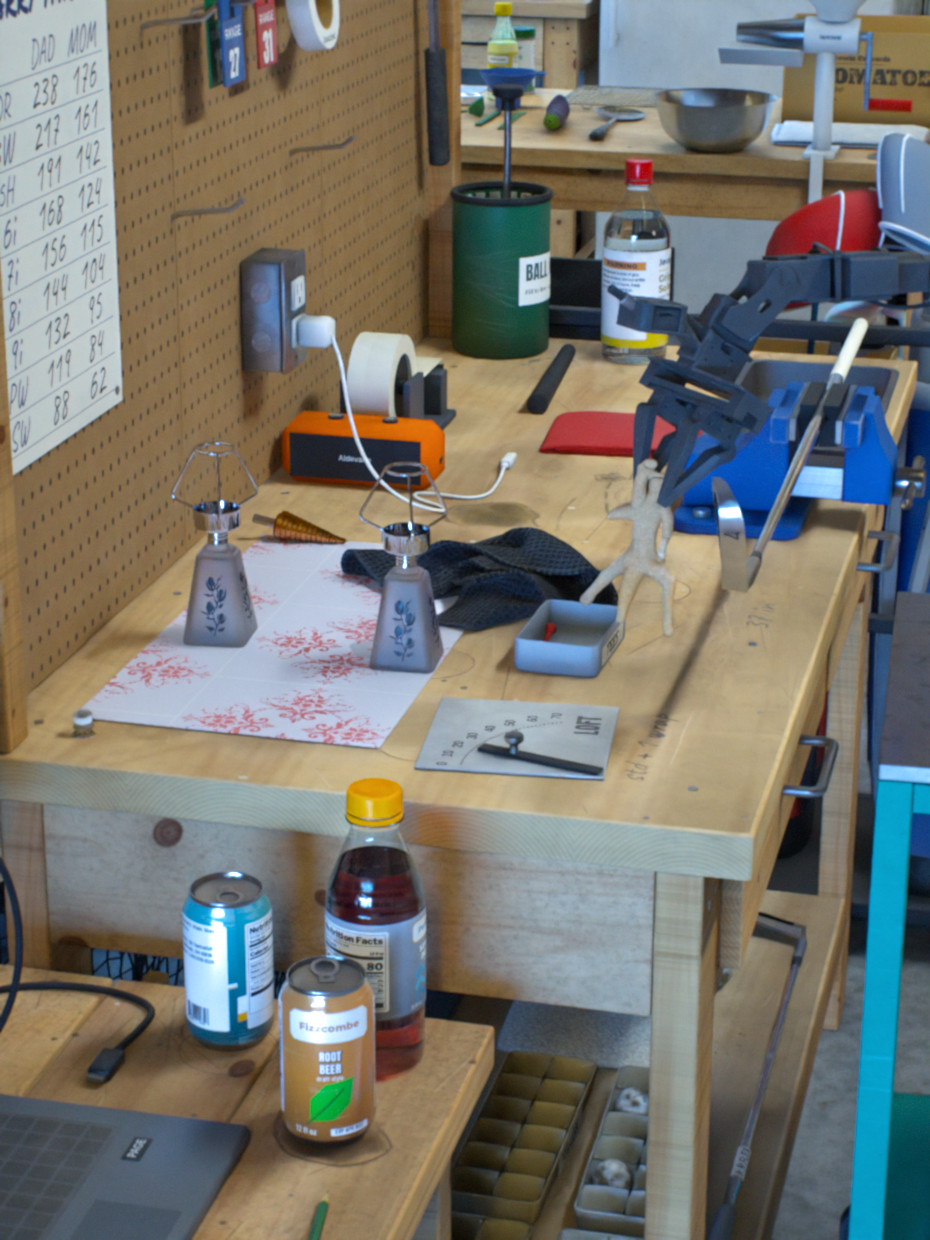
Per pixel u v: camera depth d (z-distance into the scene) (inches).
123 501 92.24
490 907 79.71
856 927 148.31
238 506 89.50
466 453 112.89
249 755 81.01
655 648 90.18
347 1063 69.34
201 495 100.39
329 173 113.23
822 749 148.45
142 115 90.80
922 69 203.70
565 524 103.42
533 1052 116.20
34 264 82.40
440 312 132.13
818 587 96.35
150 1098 72.83
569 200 198.61
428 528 87.25
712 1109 114.13
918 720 93.78
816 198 192.13
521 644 87.60
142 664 88.22
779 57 191.35
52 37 82.24
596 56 282.47
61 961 85.30
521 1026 119.61
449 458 112.15
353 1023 69.05
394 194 123.88
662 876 77.94
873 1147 95.08
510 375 125.64
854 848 151.41
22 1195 66.91
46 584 85.97
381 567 96.06
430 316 132.33
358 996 69.16
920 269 87.61
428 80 125.14
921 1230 103.93
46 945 84.16
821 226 132.19
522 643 87.58
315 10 103.12
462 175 200.00
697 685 86.86
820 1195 122.00
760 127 193.45
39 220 82.49
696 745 81.95
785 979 125.62
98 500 89.88
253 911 74.01
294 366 104.29
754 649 90.13
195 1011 74.97
